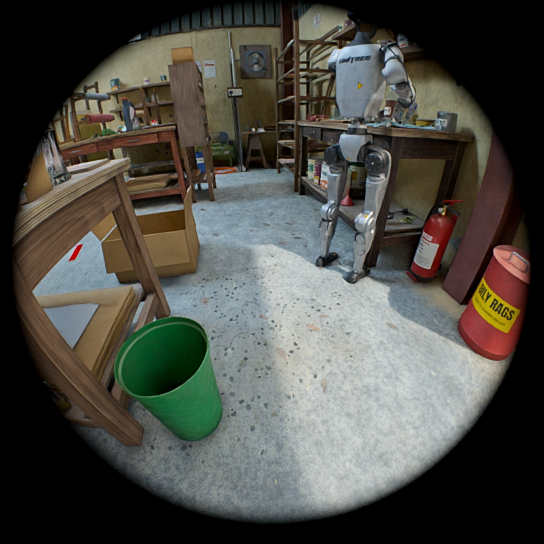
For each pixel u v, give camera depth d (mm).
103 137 2093
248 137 4148
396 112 948
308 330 1035
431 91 1242
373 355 908
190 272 1447
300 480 568
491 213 864
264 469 597
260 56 3823
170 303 1219
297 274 1398
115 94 3628
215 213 2333
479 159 1040
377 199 1067
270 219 2145
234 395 797
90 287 1355
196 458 621
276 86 3107
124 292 909
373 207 1107
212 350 963
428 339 949
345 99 912
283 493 540
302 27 3065
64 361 415
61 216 477
